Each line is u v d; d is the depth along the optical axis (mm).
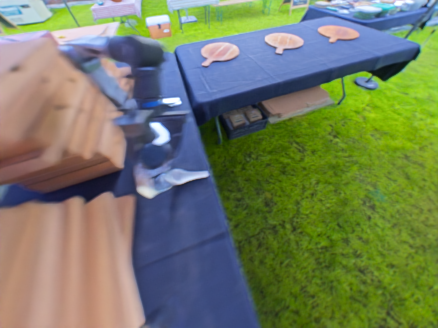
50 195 532
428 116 1509
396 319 719
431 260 838
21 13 4530
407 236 911
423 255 856
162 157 292
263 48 1240
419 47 1139
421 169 1172
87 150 432
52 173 480
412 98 1694
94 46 336
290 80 927
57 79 405
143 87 278
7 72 300
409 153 1268
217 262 394
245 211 1038
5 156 303
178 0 2982
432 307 737
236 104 893
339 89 1860
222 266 388
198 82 957
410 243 893
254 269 855
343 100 1708
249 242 938
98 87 429
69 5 6887
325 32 1360
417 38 2662
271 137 1455
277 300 767
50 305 243
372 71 1508
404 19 1648
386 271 822
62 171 489
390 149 1300
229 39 1409
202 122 898
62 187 545
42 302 235
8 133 263
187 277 378
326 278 807
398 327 704
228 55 1155
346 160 1245
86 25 4415
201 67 1083
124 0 3115
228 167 1274
